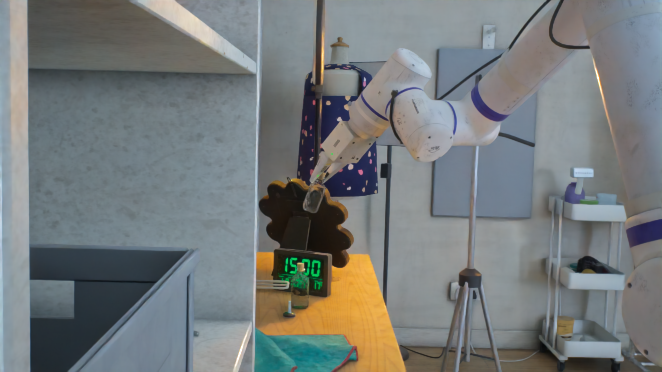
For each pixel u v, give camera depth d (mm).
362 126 1724
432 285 3890
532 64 1494
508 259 3880
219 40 636
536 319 3907
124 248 636
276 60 3790
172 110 987
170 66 849
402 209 3856
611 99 1135
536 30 1473
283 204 2069
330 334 1496
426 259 3878
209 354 863
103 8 375
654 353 1050
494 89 1577
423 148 1584
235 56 752
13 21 209
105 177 995
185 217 999
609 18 1132
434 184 3818
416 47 3787
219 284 1007
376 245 3872
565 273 3519
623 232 3869
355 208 3855
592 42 1169
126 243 1002
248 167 994
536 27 1476
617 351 3502
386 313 1683
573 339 3623
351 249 3873
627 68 1109
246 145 992
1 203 209
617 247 3876
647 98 1089
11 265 213
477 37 3783
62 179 995
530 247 3875
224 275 1006
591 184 3848
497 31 3781
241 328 971
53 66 910
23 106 218
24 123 219
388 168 3621
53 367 643
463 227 3865
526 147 3801
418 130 1576
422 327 3909
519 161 3807
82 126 989
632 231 1097
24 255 221
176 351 569
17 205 215
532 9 3772
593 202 3485
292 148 3828
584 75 3801
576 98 3811
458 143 1679
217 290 1008
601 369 3621
